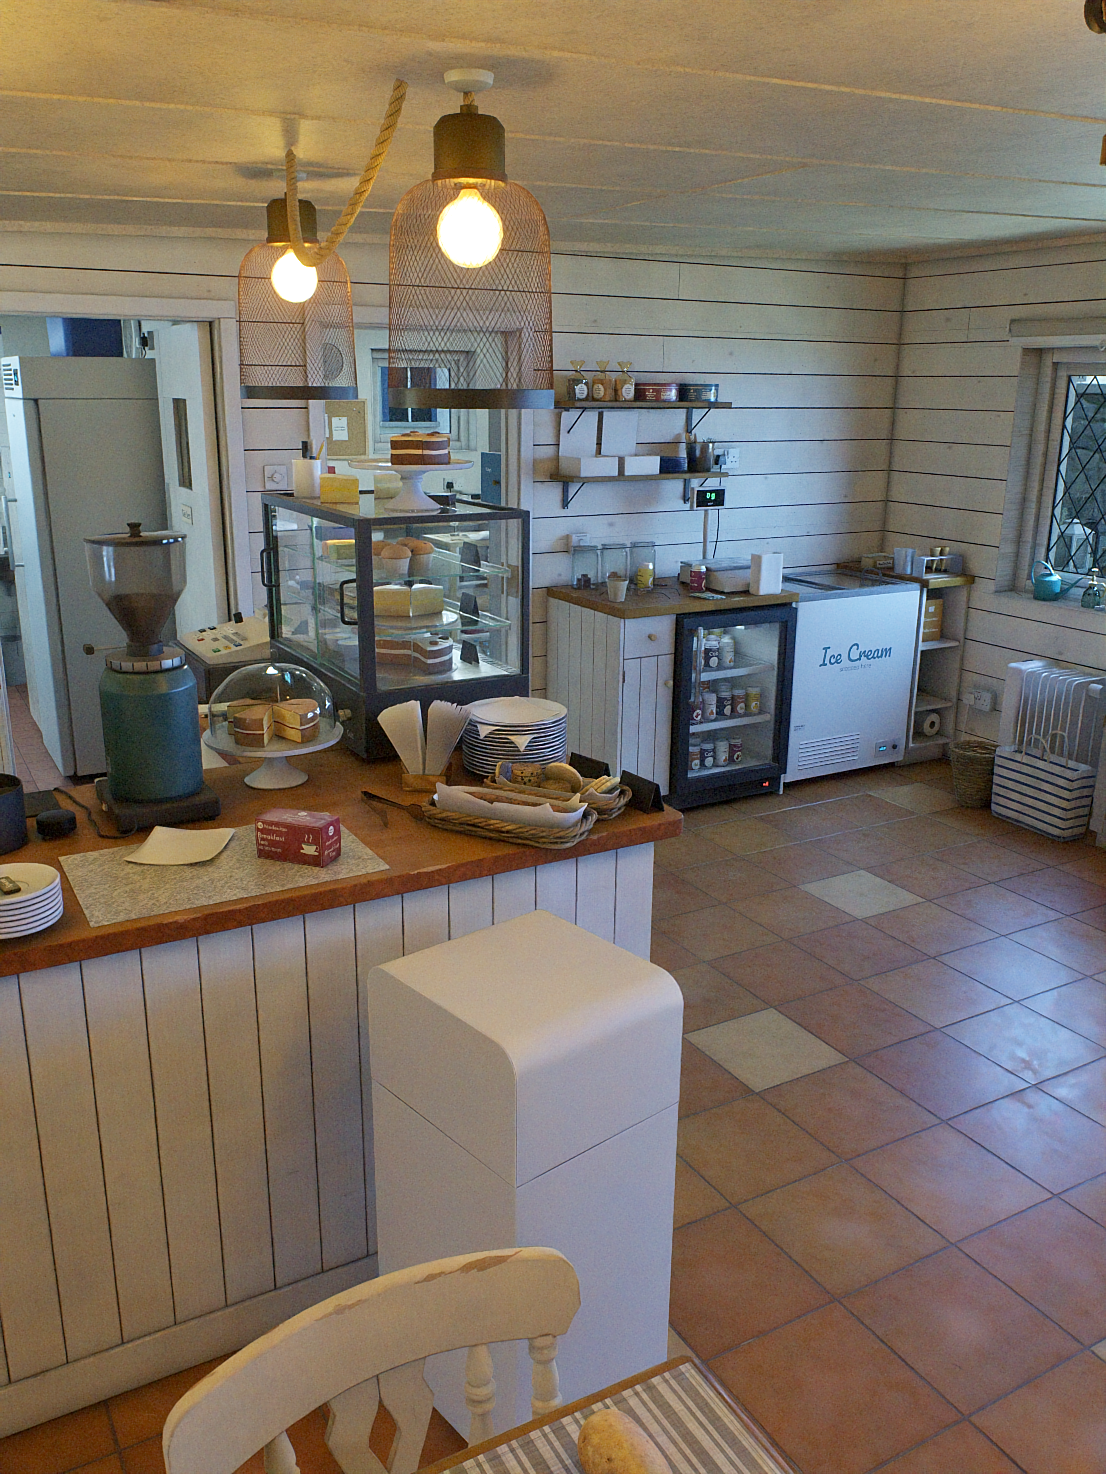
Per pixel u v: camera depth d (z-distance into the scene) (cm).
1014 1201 271.9
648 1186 204.2
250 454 446.6
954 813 521.0
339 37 178.3
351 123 240.9
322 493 298.9
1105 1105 308.8
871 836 493.2
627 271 505.2
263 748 252.4
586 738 511.0
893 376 592.9
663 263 512.8
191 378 448.6
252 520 453.1
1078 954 391.6
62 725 538.3
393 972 199.4
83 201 347.4
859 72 208.5
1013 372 534.2
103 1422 211.6
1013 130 263.6
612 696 488.4
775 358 554.1
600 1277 201.0
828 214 409.2
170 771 234.6
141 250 411.1
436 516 269.0
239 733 253.4
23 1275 203.5
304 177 300.5
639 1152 200.4
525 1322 130.5
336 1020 221.6
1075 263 500.9
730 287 532.4
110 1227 209.5
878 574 579.3
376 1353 123.9
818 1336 232.6
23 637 626.3
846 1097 311.3
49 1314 207.7
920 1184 277.5
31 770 566.1
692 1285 245.6
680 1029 200.4
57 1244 205.2
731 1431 119.7
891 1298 242.5
